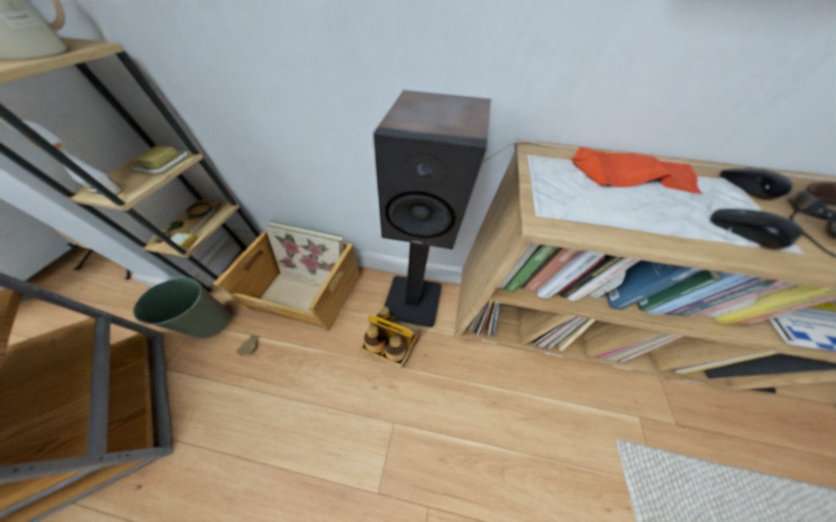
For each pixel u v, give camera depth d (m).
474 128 0.417
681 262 0.392
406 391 0.936
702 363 0.738
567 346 0.904
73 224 0.764
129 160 0.807
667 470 0.806
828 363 0.640
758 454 0.846
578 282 0.571
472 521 0.729
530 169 0.523
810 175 0.540
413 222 0.575
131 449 0.762
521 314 0.955
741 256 0.388
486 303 0.693
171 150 0.775
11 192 0.665
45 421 0.650
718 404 0.938
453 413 0.896
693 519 0.739
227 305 1.135
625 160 0.523
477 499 0.759
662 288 0.520
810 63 0.420
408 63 0.530
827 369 0.638
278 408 0.891
